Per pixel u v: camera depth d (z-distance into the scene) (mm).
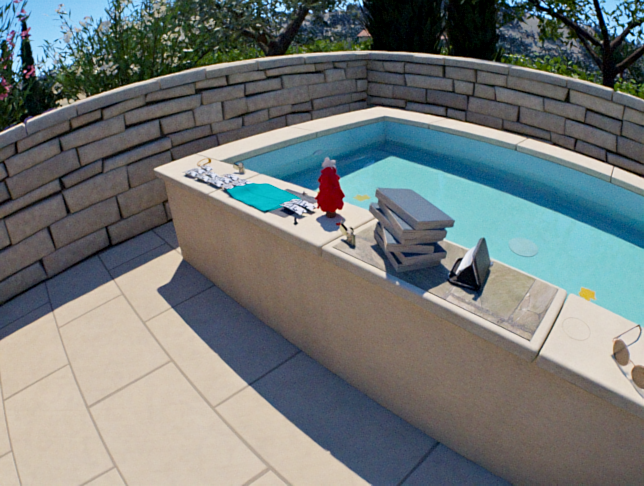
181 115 2180
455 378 860
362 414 1133
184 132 2245
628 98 1640
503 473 849
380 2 5016
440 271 861
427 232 815
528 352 639
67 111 1620
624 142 1811
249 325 1523
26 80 21079
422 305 807
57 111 1578
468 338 783
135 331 1500
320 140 2118
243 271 1464
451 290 798
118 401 1170
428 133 2253
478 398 825
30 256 1749
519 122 2429
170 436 1061
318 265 1082
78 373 1272
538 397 686
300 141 2021
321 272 1085
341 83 3008
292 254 1157
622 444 532
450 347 834
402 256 848
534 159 1801
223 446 1040
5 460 849
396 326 945
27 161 1554
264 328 1505
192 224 1674
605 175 1505
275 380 1273
